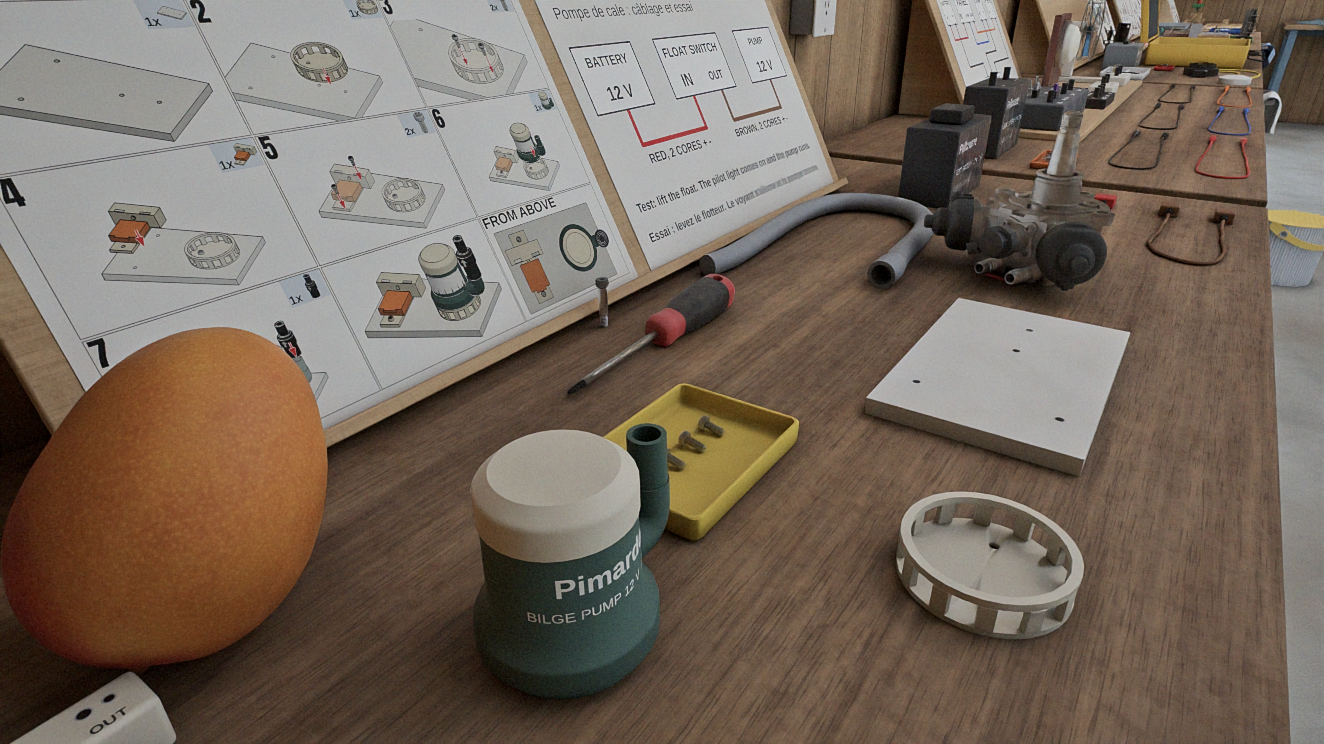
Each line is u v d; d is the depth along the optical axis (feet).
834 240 2.741
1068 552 1.147
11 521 0.912
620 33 2.453
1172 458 1.475
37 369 1.210
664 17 2.649
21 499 0.894
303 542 1.007
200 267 1.411
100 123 1.339
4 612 1.145
